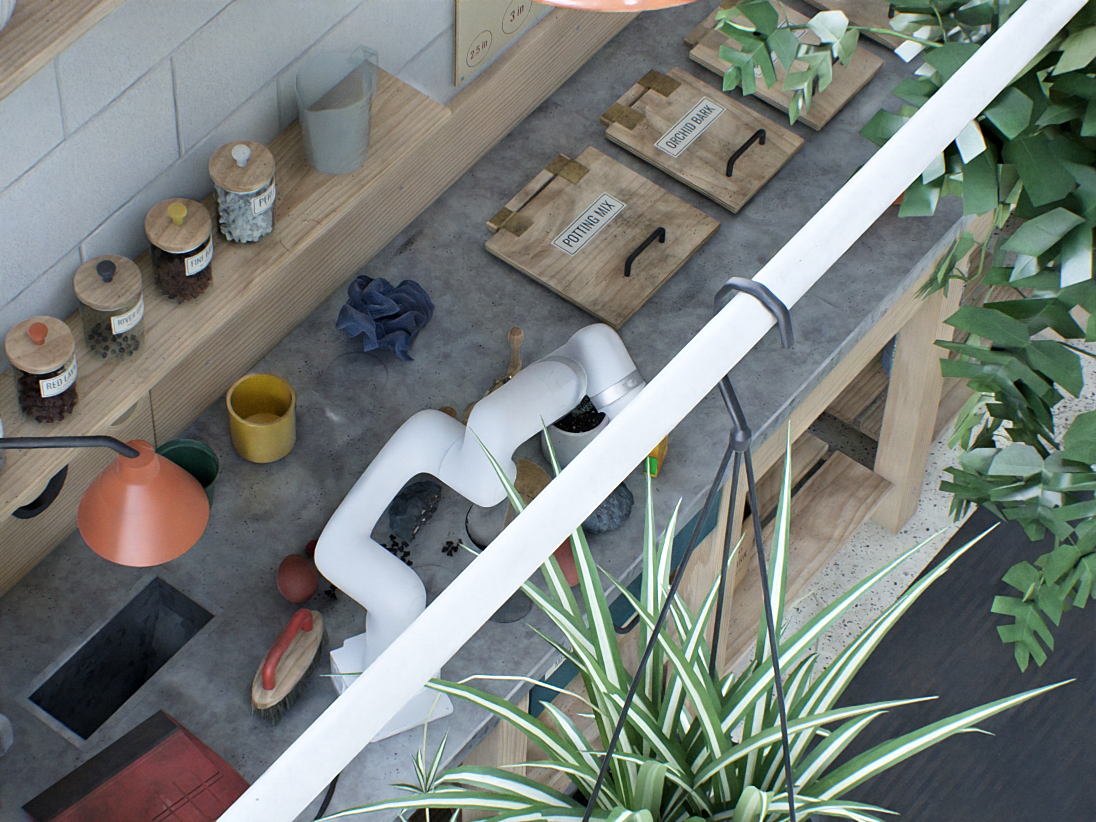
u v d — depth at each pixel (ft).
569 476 5.607
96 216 14.099
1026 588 8.447
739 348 5.823
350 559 14.057
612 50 17.304
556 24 16.706
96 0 11.810
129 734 14.551
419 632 5.394
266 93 14.766
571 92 17.104
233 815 5.169
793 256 5.929
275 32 14.545
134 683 15.434
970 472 8.419
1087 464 8.029
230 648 14.857
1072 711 18.249
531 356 15.977
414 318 15.971
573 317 16.140
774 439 16.448
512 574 5.491
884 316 16.890
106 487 12.782
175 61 13.968
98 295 13.834
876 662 18.424
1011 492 8.154
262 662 14.574
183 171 14.515
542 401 14.032
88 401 14.027
